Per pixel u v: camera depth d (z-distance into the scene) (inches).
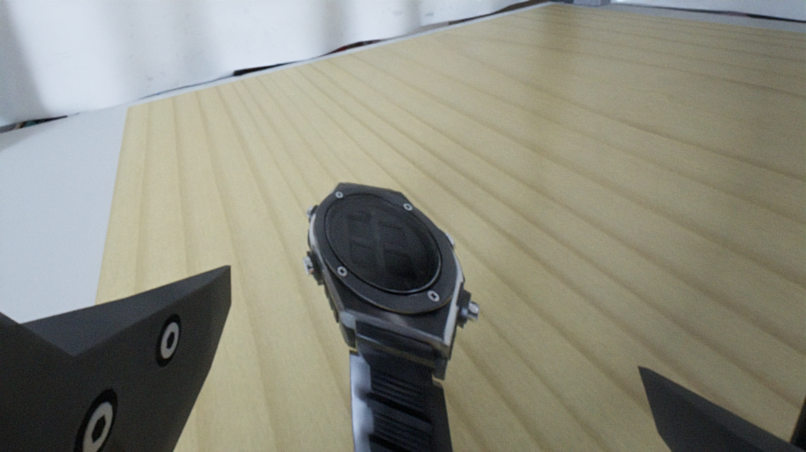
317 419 4.37
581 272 5.58
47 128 13.99
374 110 11.36
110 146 11.86
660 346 4.55
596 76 11.32
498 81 11.97
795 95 8.94
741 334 4.55
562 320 4.99
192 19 15.93
